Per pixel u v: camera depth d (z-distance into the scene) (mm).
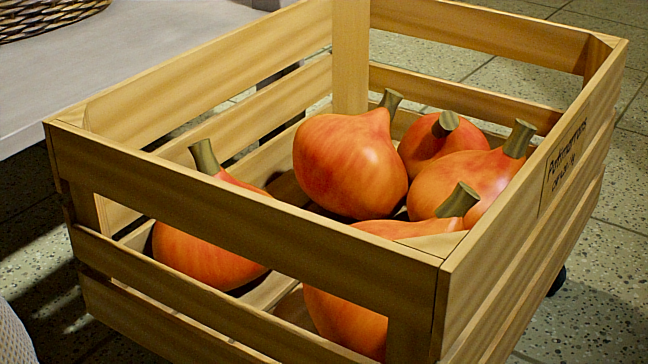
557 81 1327
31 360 284
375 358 502
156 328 572
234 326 506
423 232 535
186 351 561
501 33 752
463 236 398
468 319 430
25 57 804
